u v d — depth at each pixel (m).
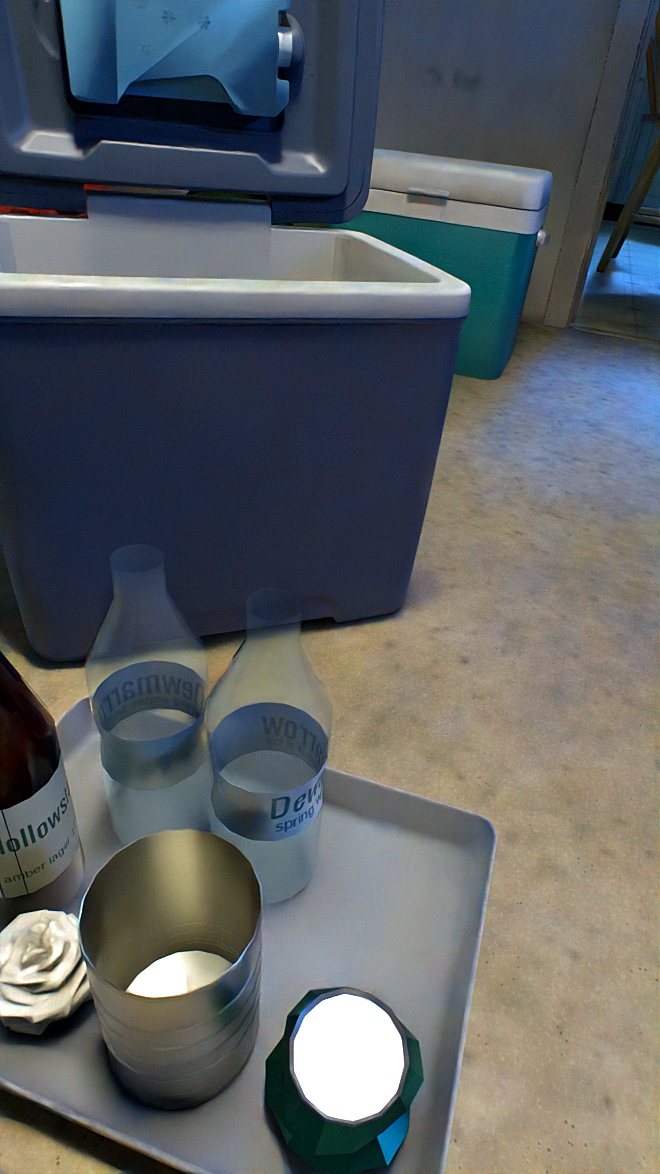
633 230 3.836
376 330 0.475
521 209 1.127
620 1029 0.368
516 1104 0.335
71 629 0.531
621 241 2.779
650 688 0.605
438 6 1.453
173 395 0.450
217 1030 0.286
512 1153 0.318
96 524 0.485
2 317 0.392
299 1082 0.291
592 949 0.404
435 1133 0.306
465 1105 0.333
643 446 1.088
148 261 0.619
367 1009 0.317
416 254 1.205
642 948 0.407
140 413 0.450
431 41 1.488
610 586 0.737
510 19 1.427
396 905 0.412
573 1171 0.315
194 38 0.531
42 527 0.474
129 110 0.568
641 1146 0.325
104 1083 0.323
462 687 0.583
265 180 0.607
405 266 0.558
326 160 0.620
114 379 0.432
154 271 0.625
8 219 0.563
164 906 0.346
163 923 0.354
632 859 0.458
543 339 1.589
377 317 0.467
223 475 0.495
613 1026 0.369
